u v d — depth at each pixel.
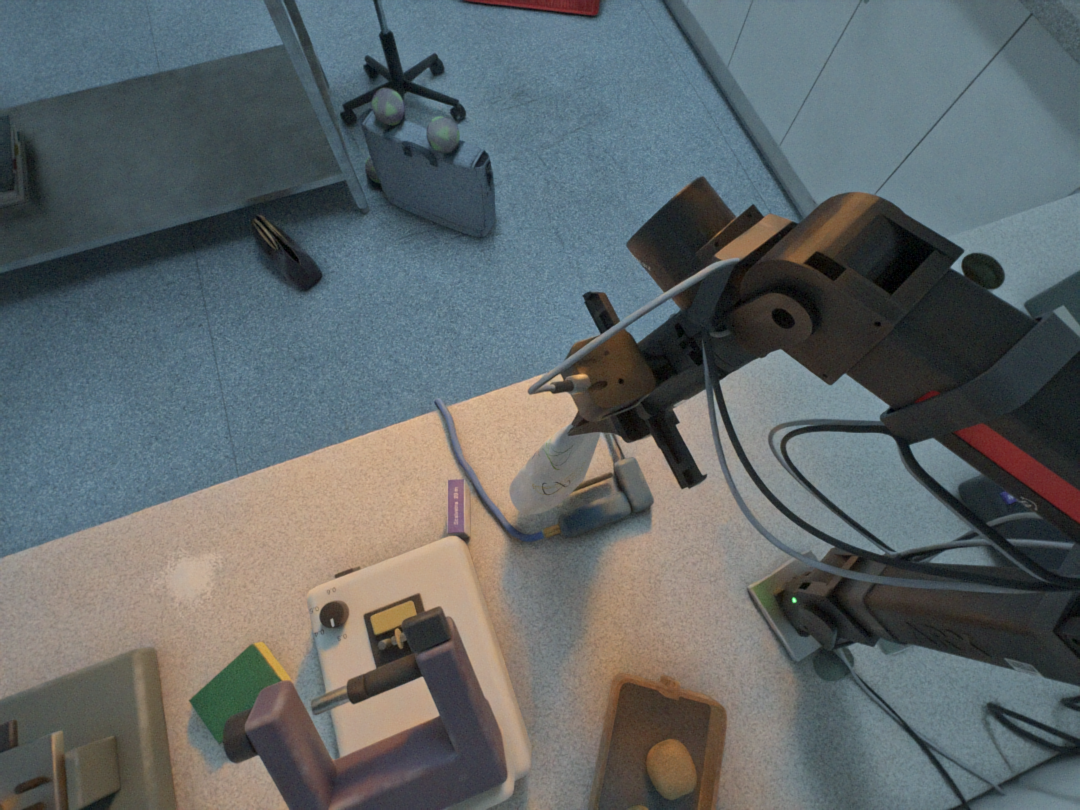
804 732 0.567
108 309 1.718
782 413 0.687
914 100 1.318
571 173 1.947
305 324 1.718
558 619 0.598
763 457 0.667
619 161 1.971
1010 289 0.758
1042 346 0.217
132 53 2.087
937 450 0.675
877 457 0.670
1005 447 0.227
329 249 1.814
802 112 1.670
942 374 0.226
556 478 0.516
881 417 0.266
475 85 2.078
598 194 1.919
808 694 0.580
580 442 0.496
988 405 0.217
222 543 0.616
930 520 0.646
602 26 2.203
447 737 0.403
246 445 1.582
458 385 1.662
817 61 1.553
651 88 2.096
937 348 0.224
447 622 0.370
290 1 1.712
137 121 1.721
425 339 1.711
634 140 2.006
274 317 1.724
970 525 0.248
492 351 1.703
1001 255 0.777
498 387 1.663
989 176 1.212
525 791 0.543
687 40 2.189
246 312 1.727
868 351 0.242
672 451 0.391
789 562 0.614
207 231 1.825
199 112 1.740
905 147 1.382
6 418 1.590
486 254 1.823
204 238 1.816
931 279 0.232
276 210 1.861
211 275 1.769
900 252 0.246
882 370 0.249
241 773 0.542
